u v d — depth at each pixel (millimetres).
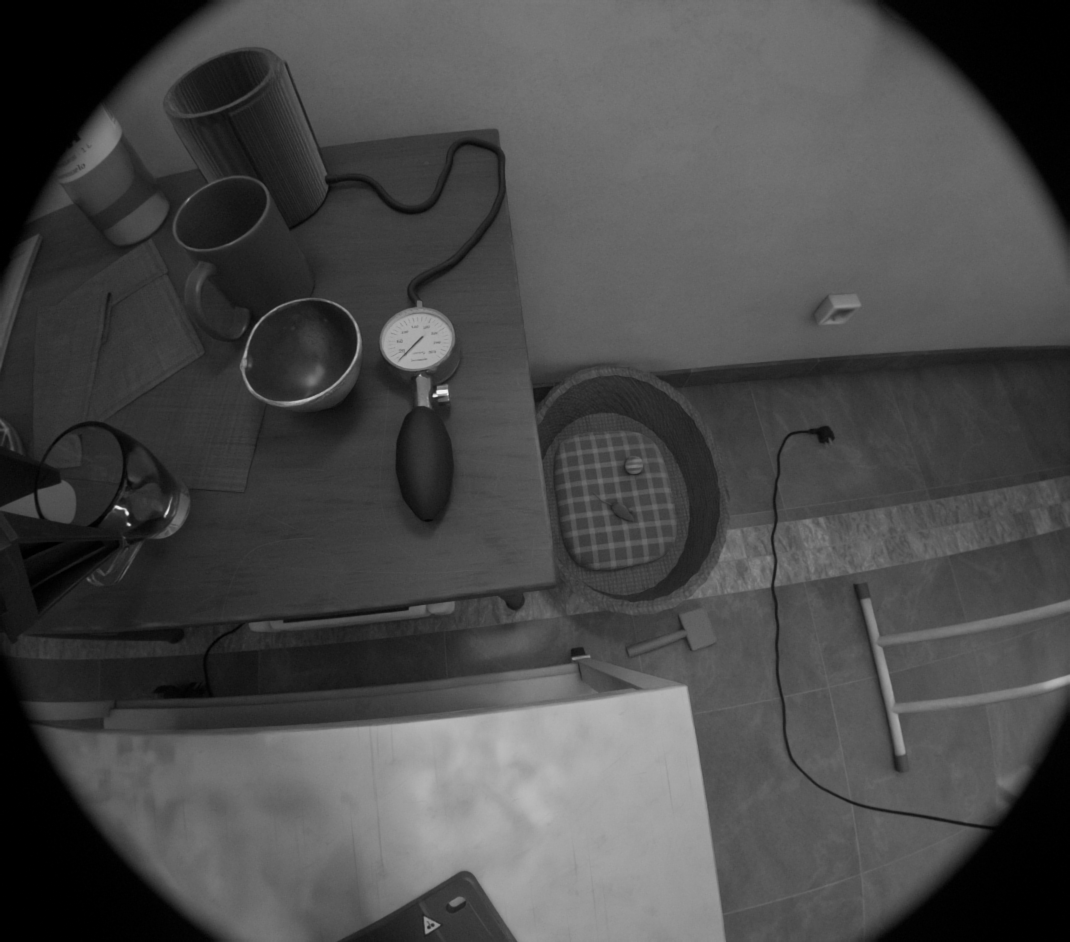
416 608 920
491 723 331
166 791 305
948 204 724
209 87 394
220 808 304
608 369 1069
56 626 342
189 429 399
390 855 301
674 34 468
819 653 1037
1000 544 1125
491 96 517
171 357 420
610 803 316
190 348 424
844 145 615
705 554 971
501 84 505
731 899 874
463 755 323
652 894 296
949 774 948
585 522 1057
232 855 294
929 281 929
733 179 663
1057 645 1039
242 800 307
